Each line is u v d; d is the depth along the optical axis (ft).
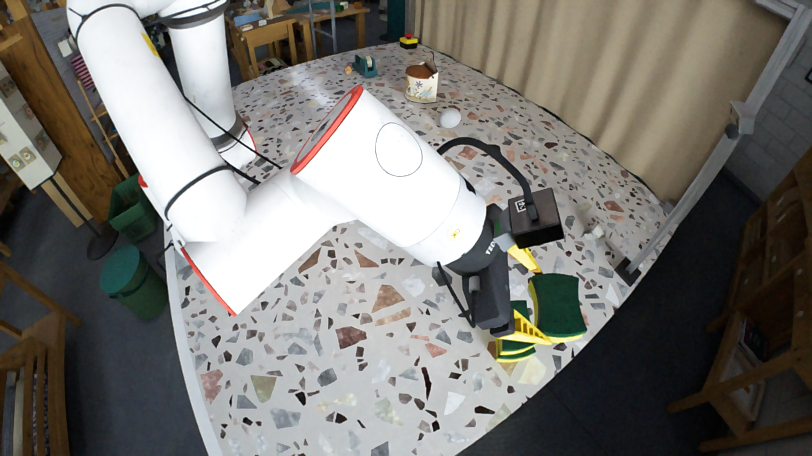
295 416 1.436
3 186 5.744
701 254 5.689
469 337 1.774
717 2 1.244
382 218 0.722
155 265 5.150
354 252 2.134
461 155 2.838
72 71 3.719
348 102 0.607
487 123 3.233
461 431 1.425
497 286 0.875
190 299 1.825
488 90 3.794
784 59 0.949
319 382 1.573
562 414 3.786
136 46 0.605
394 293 1.949
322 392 1.538
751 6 1.033
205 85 1.319
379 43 13.045
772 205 5.021
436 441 1.391
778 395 2.260
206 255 0.699
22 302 3.988
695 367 3.965
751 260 4.856
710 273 5.320
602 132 2.981
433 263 0.847
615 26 2.200
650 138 2.488
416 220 0.729
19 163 2.800
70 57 3.618
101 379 3.473
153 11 0.780
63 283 4.555
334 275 2.015
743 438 2.224
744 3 1.071
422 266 2.079
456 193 0.757
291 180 0.865
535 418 3.784
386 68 4.161
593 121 3.065
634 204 2.553
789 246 3.522
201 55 1.154
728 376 2.894
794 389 2.016
